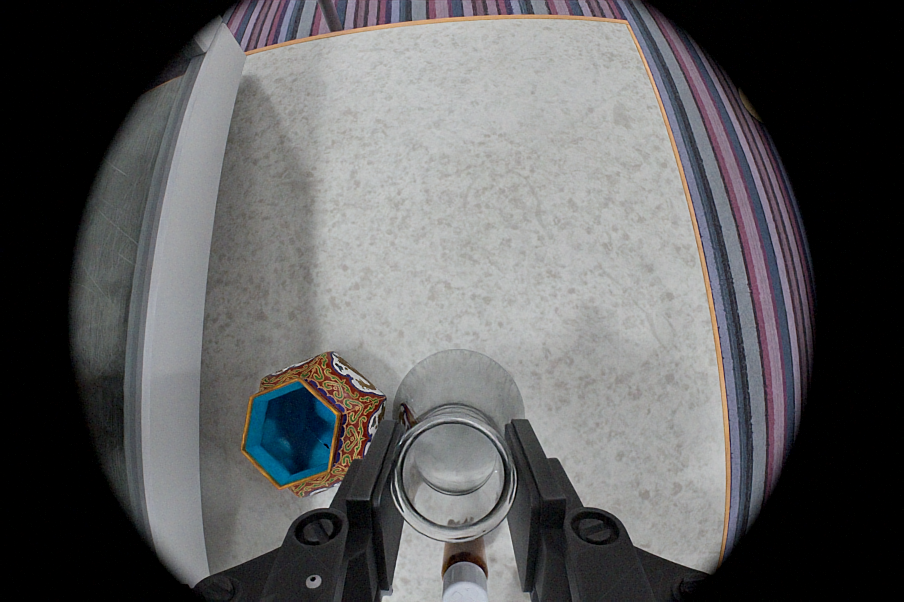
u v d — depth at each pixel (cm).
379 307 22.0
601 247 21.8
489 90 24.5
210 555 19.7
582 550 5.3
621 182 22.5
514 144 23.5
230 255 23.4
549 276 21.6
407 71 25.3
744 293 92.0
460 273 22.1
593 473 19.4
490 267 22.0
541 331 21.1
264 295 22.7
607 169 22.7
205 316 22.7
